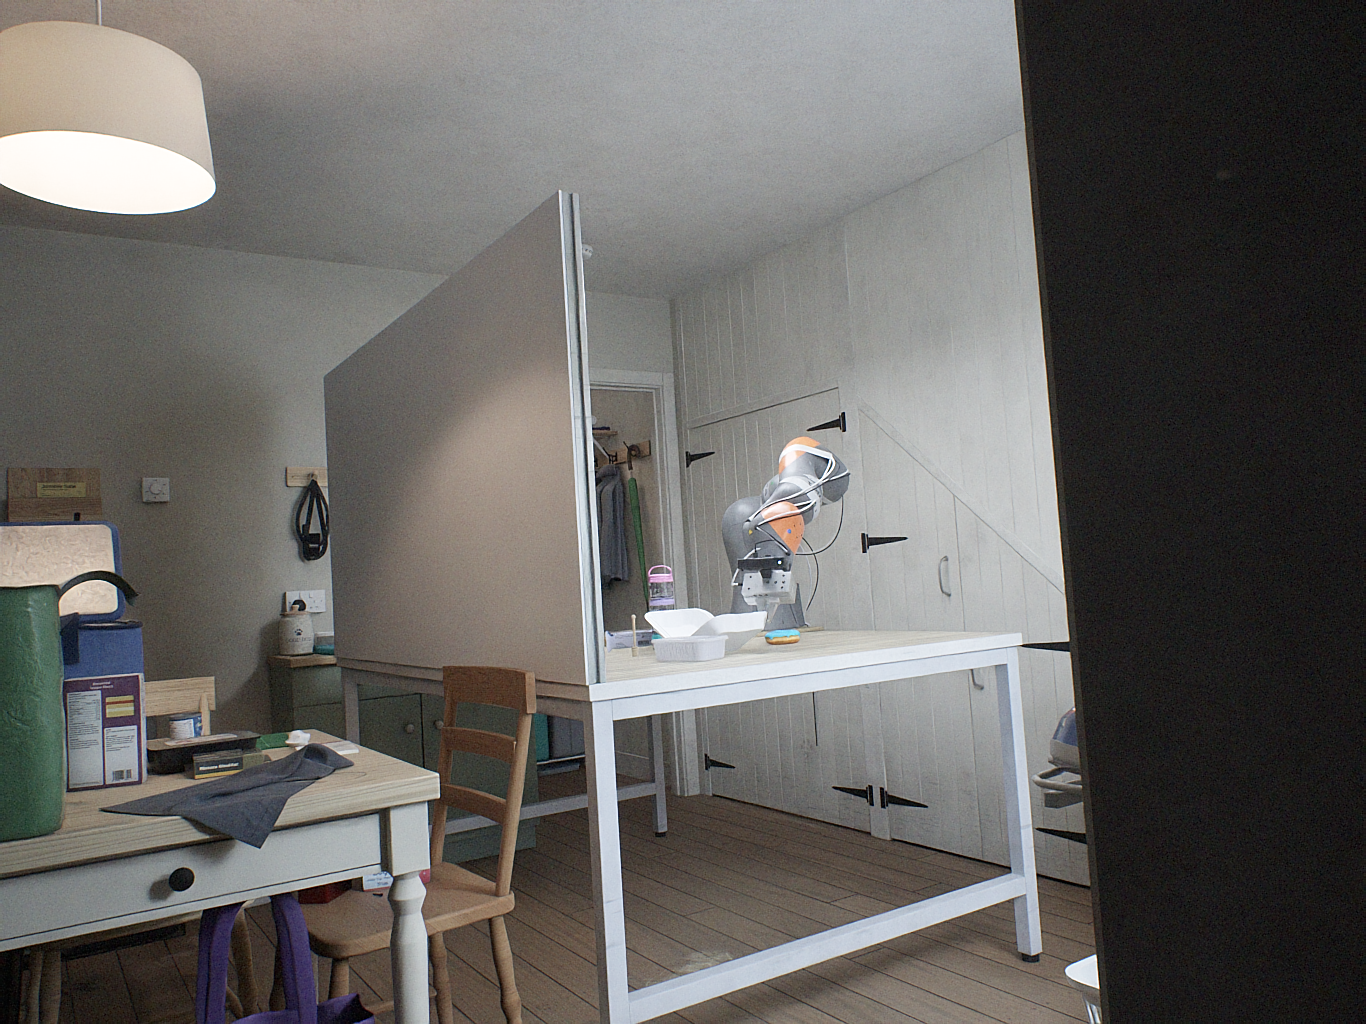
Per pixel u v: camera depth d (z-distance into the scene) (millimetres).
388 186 3510
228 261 4036
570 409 2054
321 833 1626
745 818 4429
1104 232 435
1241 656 390
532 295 2194
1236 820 393
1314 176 365
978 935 2874
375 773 1742
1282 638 377
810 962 2265
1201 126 399
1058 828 3290
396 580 3009
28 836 1389
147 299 3867
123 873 1475
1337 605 361
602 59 2750
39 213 3557
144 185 2069
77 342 3729
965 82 3011
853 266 4042
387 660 3096
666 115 3104
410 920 1680
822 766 4248
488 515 2418
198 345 3950
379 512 3138
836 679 2377
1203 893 404
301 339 4162
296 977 1633
